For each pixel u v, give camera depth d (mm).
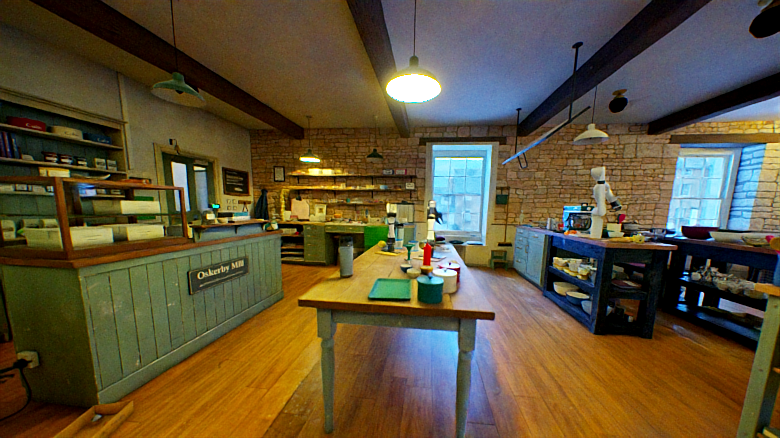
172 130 3703
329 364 1201
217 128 4479
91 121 2594
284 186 5266
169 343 1730
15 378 1601
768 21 1777
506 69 2802
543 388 1613
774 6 1770
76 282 1275
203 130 4206
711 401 1532
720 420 1392
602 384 1662
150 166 3429
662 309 2929
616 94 3291
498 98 3539
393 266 1735
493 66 2748
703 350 2101
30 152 2344
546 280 3292
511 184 4779
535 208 4781
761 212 4341
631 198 4562
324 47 2480
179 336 1798
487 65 2731
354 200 5203
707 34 2188
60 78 2573
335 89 3371
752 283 2393
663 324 2574
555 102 3245
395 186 4840
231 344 2040
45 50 2467
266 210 5348
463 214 5316
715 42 2288
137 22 2189
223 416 1349
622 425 1346
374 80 3108
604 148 4506
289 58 2679
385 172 4836
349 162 5108
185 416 1344
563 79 2989
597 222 2443
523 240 4131
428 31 2224
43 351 1366
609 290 2262
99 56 2717
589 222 2846
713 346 2167
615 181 4555
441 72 2892
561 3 1893
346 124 4807
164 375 1659
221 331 2153
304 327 2350
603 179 2371
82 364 1343
